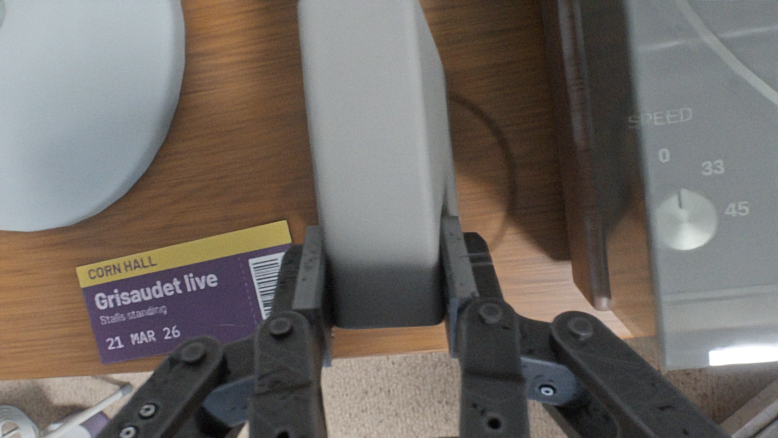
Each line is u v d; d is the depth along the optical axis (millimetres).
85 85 257
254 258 278
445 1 247
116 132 266
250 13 265
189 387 100
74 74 254
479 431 83
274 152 271
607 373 97
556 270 250
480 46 246
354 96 128
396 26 124
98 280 297
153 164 284
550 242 249
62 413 1071
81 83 256
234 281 282
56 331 308
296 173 270
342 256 133
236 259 281
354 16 125
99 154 269
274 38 264
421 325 131
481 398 88
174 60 266
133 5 256
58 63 253
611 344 102
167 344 294
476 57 247
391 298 131
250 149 273
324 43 128
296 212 272
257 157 273
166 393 99
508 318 110
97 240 296
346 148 129
